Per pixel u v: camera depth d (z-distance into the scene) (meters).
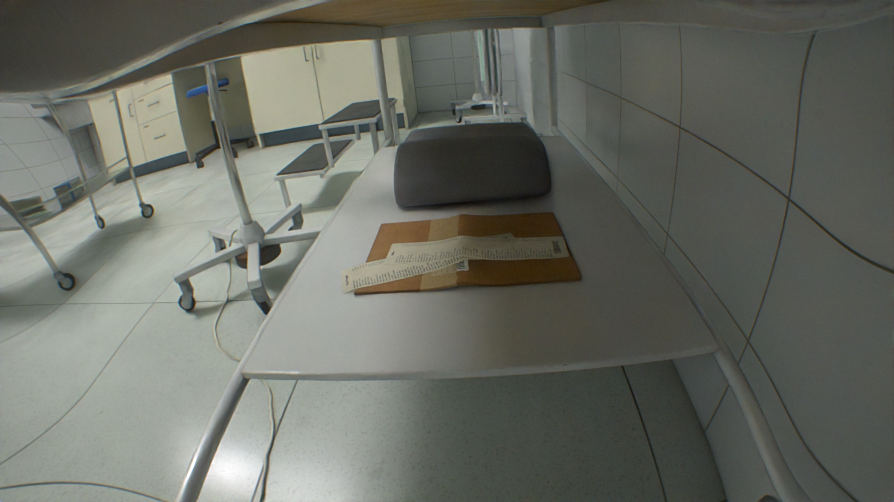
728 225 0.483
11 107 2.343
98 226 1.706
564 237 0.625
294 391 0.713
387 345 0.447
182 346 0.838
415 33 1.244
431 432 0.621
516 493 0.514
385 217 0.748
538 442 0.586
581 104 1.197
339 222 0.749
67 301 1.066
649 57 0.652
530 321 0.462
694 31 0.462
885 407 0.216
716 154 0.491
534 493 0.511
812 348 0.294
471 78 2.888
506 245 0.607
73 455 0.535
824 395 0.266
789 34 0.209
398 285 0.541
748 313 0.439
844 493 0.244
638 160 0.801
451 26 1.230
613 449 0.554
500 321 0.467
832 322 0.263
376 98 2.421
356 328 0.477
